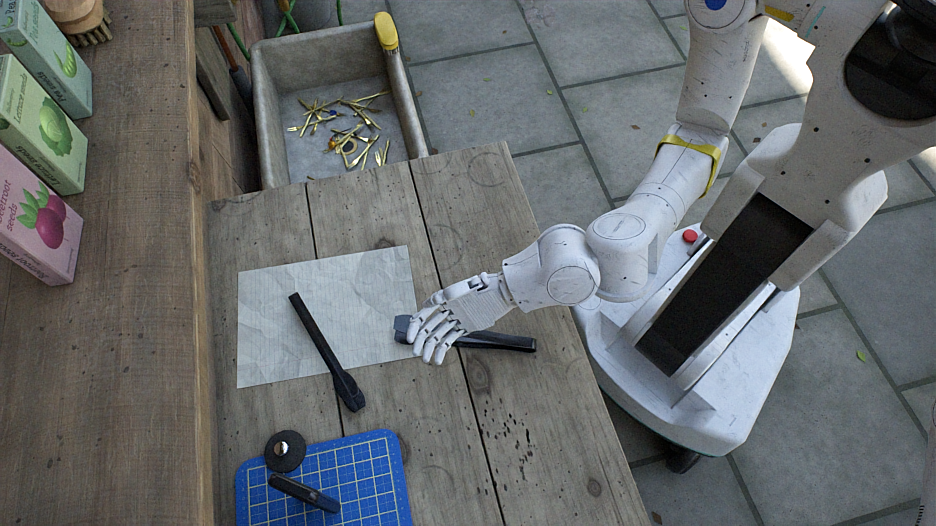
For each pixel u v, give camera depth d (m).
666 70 2.449
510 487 0.813
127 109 0.537
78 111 0.523
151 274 0.451
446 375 0.894
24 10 0.462
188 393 0.404
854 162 0.760
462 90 2.397
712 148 0.871
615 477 0.819
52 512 0.367
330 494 0.807
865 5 0.629
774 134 0.916
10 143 0.428
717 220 1.030
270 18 2.625
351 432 0.852
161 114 0.534
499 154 1.109
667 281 1.541
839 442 1.690
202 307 0.451
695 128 0.916
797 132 0.880
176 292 0.443
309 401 0.875
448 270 0.985
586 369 0.898
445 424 0.857
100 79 0.557
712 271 1.122
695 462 1.513
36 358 0.418
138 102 0.541
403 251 1.003
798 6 0.673
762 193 0.932
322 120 1.807
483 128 2.293
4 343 0.423
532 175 2.177
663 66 2.461
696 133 0.903
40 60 0.473
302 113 1.832
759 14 0.782
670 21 2.601
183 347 0.421
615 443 0.842
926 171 2.177
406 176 1.085
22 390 0.406
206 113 1.333
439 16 2.626
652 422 1.453
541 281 0.716
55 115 0.473
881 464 1.660
